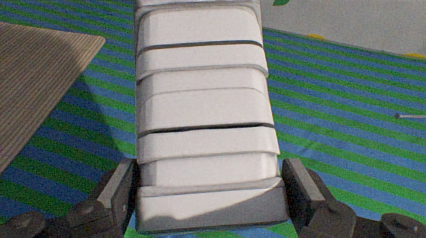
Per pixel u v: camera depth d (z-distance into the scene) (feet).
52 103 1.309
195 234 0.932
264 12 1.854
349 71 1.624
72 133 1.201
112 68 1.529
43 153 1.123
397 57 1.749
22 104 1.294
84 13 1.937
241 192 0.405
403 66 1.683
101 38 1.717
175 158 0.423
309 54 1.729
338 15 1.718
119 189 0.386
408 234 0.304
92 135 1.199
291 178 0.430
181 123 0.431
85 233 0.305
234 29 0.472
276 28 1.897
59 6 1.985
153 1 0.478
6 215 0.950
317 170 1.135
